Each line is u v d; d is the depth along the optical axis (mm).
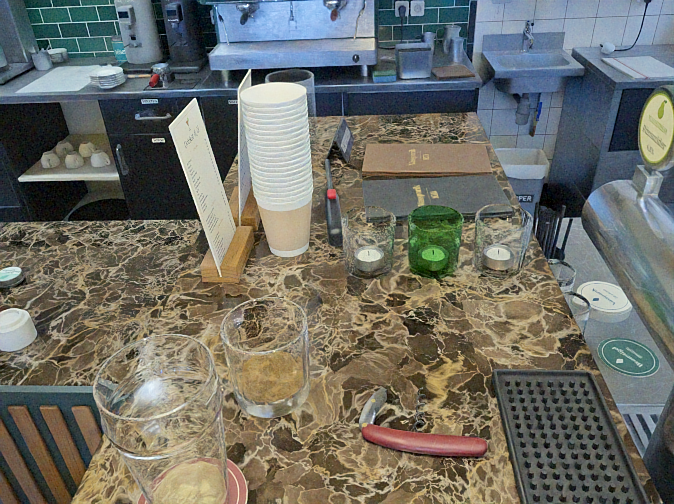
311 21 2501
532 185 2763
